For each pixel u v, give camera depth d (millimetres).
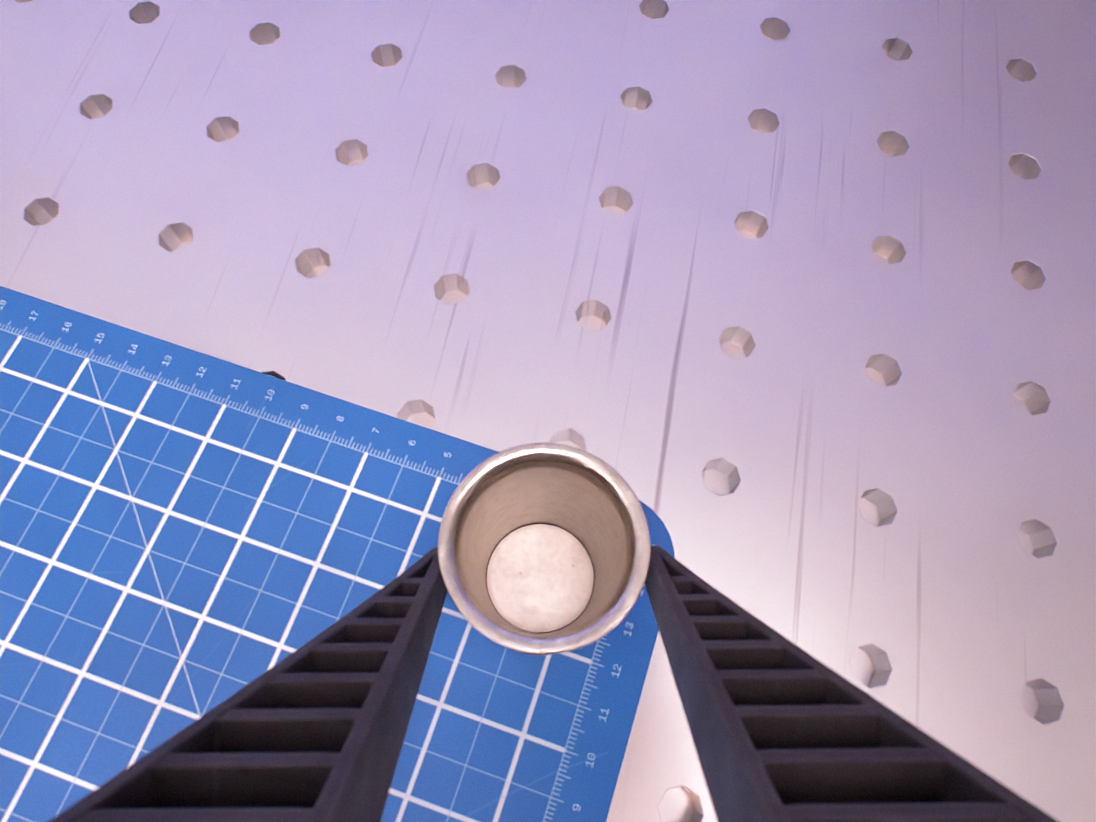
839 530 243
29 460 242
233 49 307
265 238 276
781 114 302
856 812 89
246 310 265
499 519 215
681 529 242
